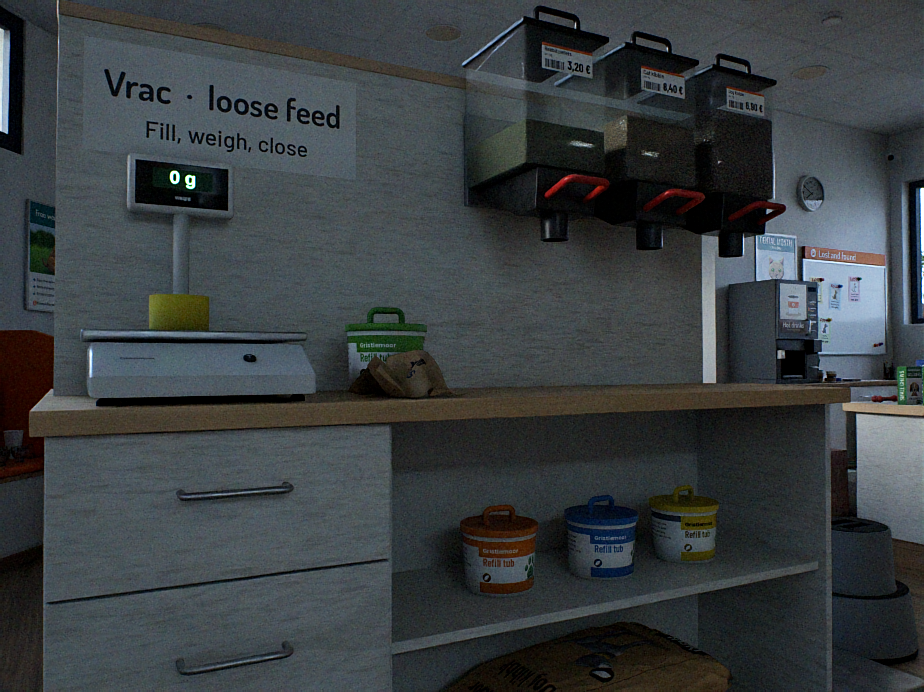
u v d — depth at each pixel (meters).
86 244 1.292
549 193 1.411
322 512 1.074
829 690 1.609
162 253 1.349
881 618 2.333
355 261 1.520
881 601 2.342
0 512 3.325
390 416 1.104
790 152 5.683
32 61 4.137
